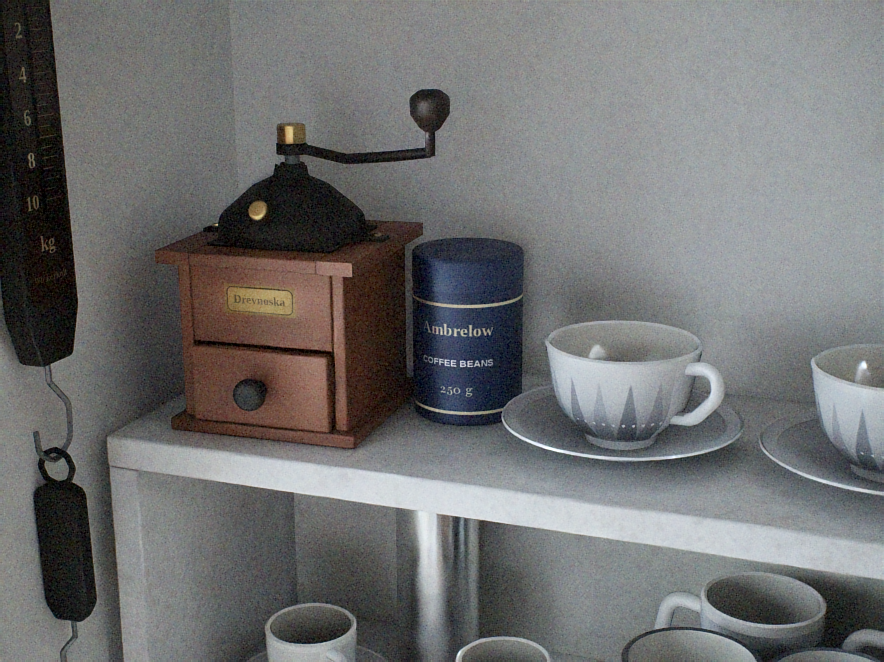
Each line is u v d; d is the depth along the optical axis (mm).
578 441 789
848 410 710
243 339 806
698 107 853
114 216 845
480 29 890
